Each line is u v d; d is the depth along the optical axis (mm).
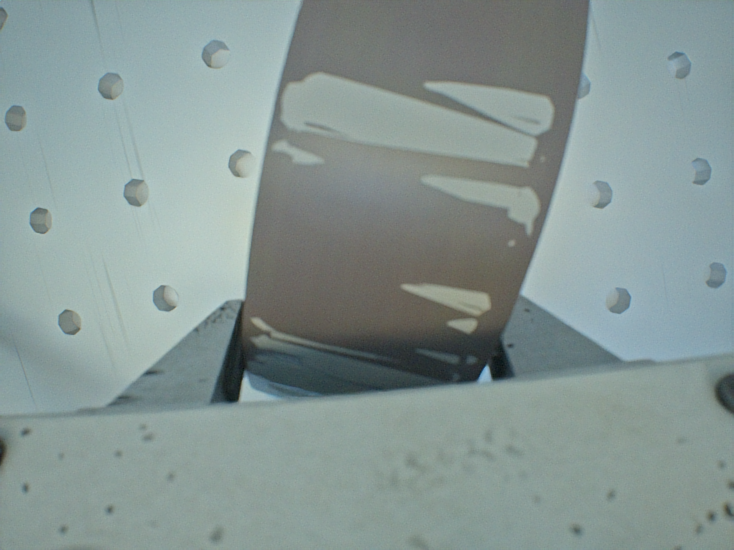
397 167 74
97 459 54
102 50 207
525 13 73
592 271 219
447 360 88
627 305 223
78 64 207
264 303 85
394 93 72
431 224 76
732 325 222
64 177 213
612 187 214
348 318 85
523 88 72
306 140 73
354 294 82
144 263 218
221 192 215
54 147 212
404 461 52
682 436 51
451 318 82
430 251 77
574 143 212
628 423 53
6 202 215
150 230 216
